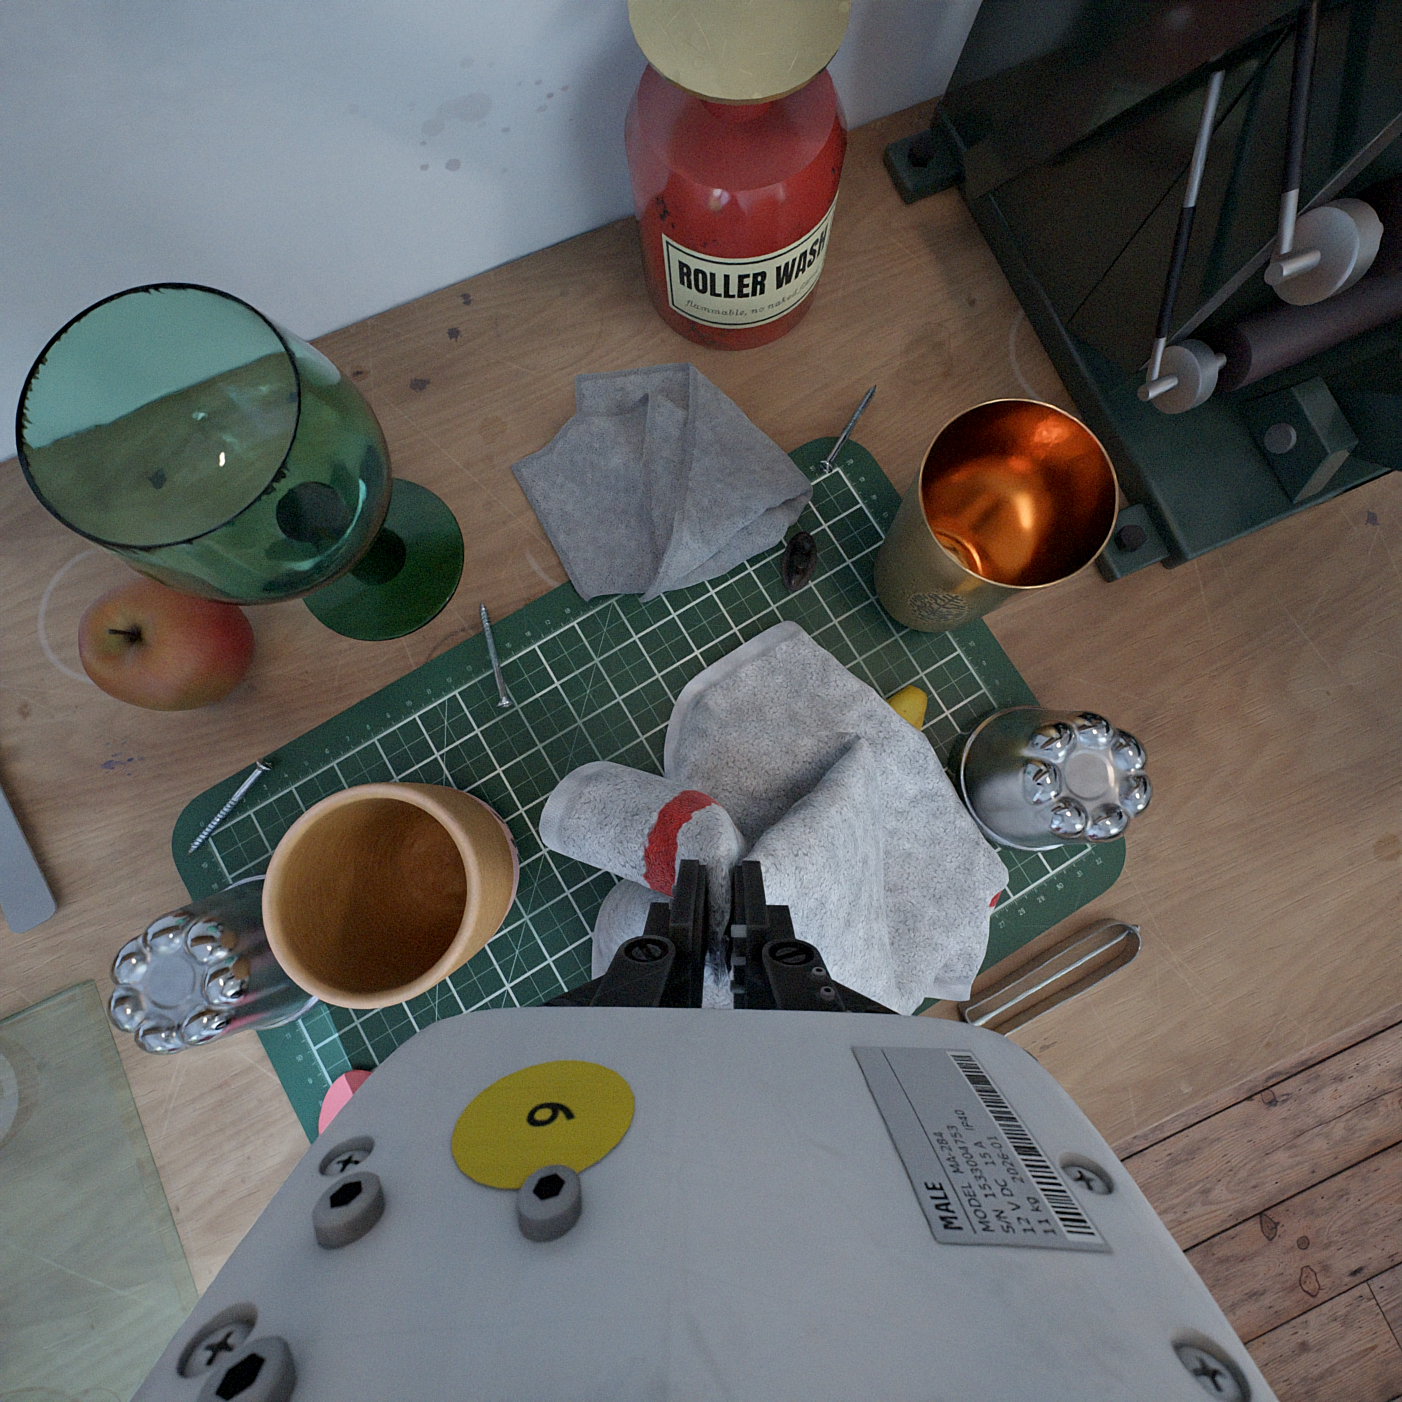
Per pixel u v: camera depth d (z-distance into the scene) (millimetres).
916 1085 81
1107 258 315
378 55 273
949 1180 66
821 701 328
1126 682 355
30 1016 332
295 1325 53
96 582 362
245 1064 329
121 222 290
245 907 289
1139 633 358
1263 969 336
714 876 170
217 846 340
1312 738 351
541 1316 52
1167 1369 51
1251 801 347
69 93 245
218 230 309
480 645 354
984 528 333
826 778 253
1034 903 337
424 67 283
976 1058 88
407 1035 328
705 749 310
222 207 301
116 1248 318
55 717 352
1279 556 364
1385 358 331
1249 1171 1062
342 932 287
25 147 254
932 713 349
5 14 221
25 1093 327
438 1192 64
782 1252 57
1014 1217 62
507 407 375
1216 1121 1071
